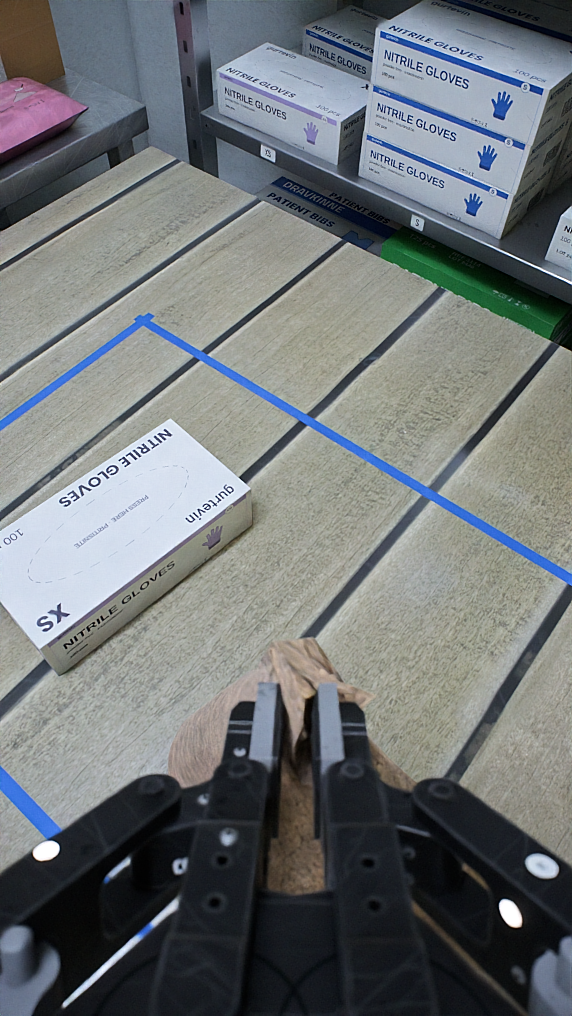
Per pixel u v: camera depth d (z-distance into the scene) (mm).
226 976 96
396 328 898
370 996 93
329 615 669
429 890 142
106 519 649
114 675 632
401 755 596
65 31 1607
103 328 889
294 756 180
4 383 833
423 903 144
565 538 722
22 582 611
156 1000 92
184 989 94
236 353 868
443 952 109
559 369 861
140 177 1083
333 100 1020
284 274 956
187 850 143
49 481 753
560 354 876
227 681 631
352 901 111
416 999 92
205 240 996
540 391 839
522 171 864
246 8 1486
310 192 1332
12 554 627
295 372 851
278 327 896
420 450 785
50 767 586
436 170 938
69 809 568
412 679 634
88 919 126
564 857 554
